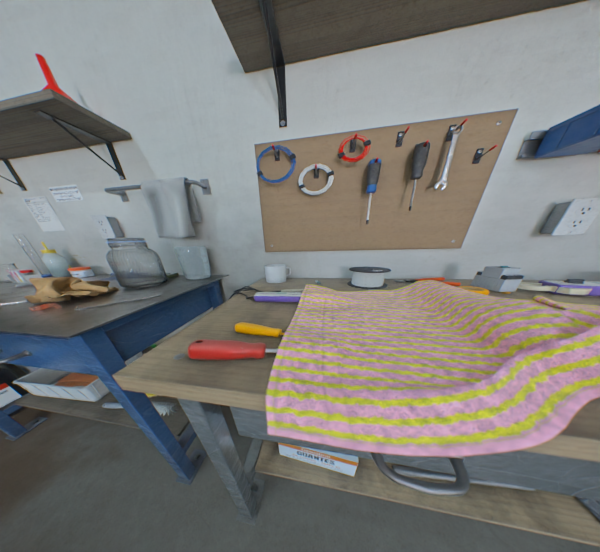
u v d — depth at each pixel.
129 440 0.793
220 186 0.642
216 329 0.329
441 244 0.592
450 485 0.195
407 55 0.432
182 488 0.633
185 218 0.625
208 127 0.567
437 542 0.505
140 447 0.765
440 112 0.466
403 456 0.246
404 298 0.444
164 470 0.684
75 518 0.571
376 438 0.156
